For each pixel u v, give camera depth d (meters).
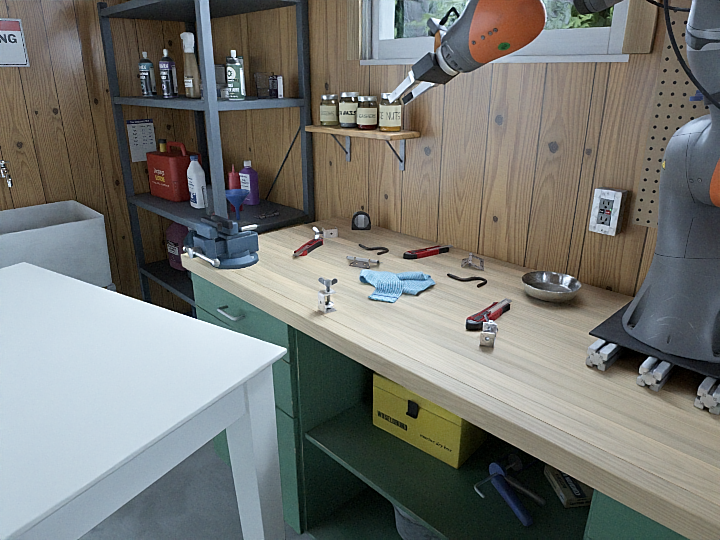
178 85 2.785
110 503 0.822
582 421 0.866
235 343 1.128
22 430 0.845
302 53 2.004
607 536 0.806
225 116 2.593
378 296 1.349
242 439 1.119
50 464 0.771
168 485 1.933
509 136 1.500
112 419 0.875
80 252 2.188
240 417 1.098
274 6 2.041
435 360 1.055
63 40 2.355
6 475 0.747
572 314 1.256
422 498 1.252
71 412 0.893
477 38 0.977
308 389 1.450
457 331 1.174
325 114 1.889
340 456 1.393
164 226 2.938
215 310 1.644
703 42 0.833
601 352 1.005
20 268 1.568
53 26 2.313
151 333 1.171
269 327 1.419
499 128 1.517
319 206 2.224
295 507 1.584
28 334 1.164
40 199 2.461
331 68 1.961
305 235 1.878
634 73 1.221
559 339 1.137
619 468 0.760
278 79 2.072
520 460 1.312
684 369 1.017
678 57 0.780
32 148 2.382
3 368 1.026
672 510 0.698
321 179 2.169
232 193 2.156
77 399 0.929
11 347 1.107
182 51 2.746
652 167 1.221
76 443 0.816
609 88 1.270
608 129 1.297
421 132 1.729
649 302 1.023
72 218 2.534
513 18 0.919
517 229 1.558
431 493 1.267
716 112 0.854
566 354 1.076
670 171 0.970
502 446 1.428
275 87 2.090
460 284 1.438
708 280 0.938
